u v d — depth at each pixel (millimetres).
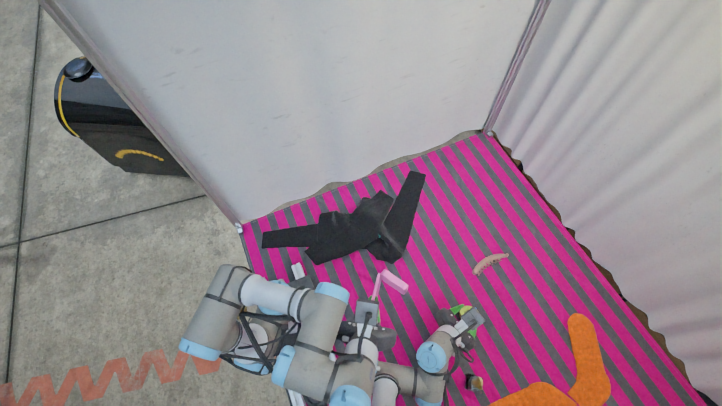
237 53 709
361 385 540
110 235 2060
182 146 859
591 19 835
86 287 1919
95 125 1797
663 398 935
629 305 1575
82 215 2133
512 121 1232
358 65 857
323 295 598
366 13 751
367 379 559
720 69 649
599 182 994
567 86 977
